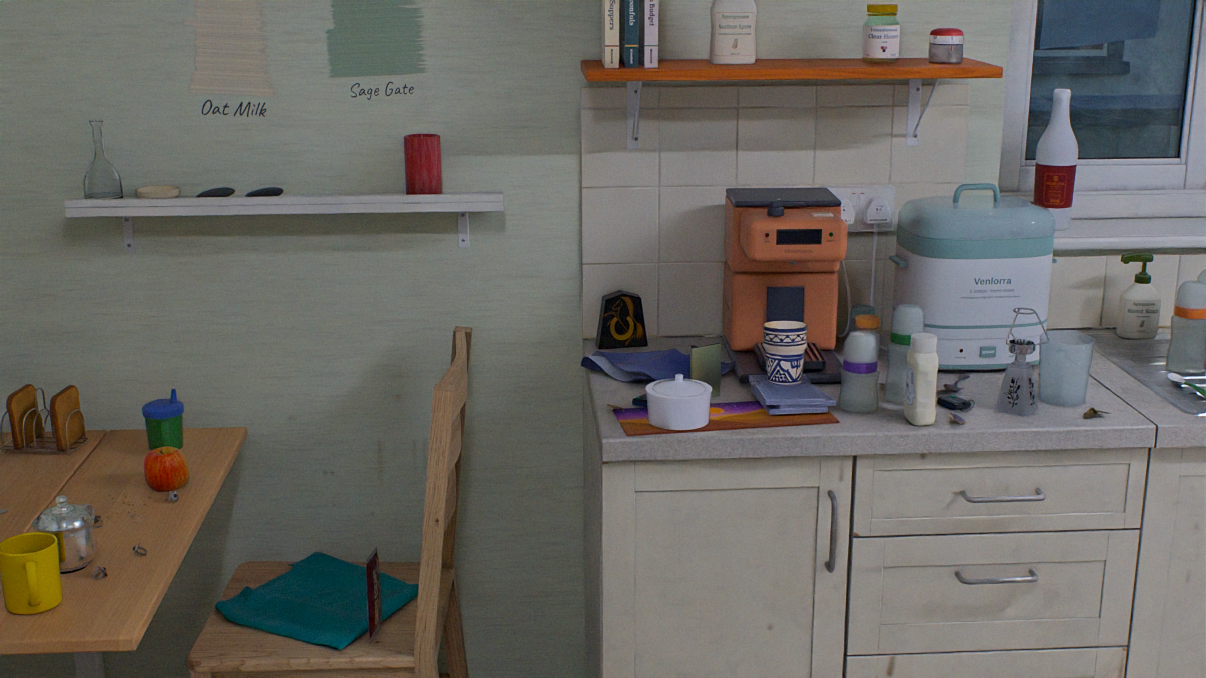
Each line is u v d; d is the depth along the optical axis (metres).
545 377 2.875
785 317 2.657
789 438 2.305
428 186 2.668
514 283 2.817
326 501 2.915
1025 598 2.437
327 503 2.916
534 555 2.980
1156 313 2.823
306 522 2.925
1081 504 2.396
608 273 2.817
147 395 2.828
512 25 2.681
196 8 2.632
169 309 2.783
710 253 2.820
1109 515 2.402
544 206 2.779
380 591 2.576
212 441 2.748
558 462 2.927
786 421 2.358
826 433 2.310
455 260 2.796
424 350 2.842
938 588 2.420
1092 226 2.964
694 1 2.692
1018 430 2.329
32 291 2.755
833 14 2.717
